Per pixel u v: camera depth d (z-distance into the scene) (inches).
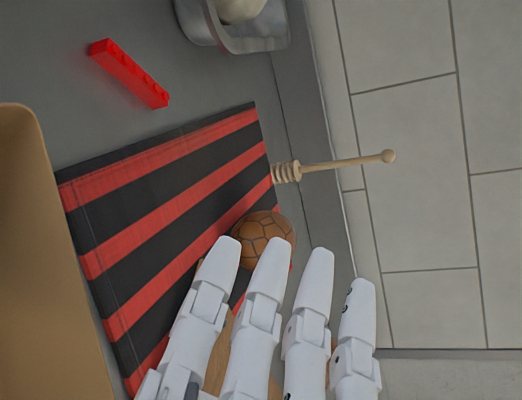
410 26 15.87
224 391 4.89
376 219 18.61
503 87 15.56
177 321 5.39
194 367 4.78
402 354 20.20
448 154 16.86
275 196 15.52
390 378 21.19
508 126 15.90
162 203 9.02
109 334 7.27
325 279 6.88
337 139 18.04
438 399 20.72
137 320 7.85
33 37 6.66
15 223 5.02
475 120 16.18
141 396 4.09
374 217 18.61
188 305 5.51
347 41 16.71
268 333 5.73
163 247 8.86
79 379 5.33
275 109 17.24
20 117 4.75
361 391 5.66
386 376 21.22
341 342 6.57
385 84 16.77
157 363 8.22
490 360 19.26
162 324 8.51
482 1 14.94
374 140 17.58
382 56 16.49
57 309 5.18
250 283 6.44
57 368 5.32
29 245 5.06
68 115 7.13
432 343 19.63
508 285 17.74
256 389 4.93
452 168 16.98
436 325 19.29
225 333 10.61
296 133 18.10
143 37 9.39
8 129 4.81
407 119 16.92
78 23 7.60
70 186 6.78
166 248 8.95
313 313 6.44
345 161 14.86
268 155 15.82
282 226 11.16
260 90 15.89
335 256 19.34
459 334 19.08
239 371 5.07
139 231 8.21
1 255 5.10
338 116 17.72
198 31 10.61
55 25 7.11
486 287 18.05
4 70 6.12
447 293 18.66
